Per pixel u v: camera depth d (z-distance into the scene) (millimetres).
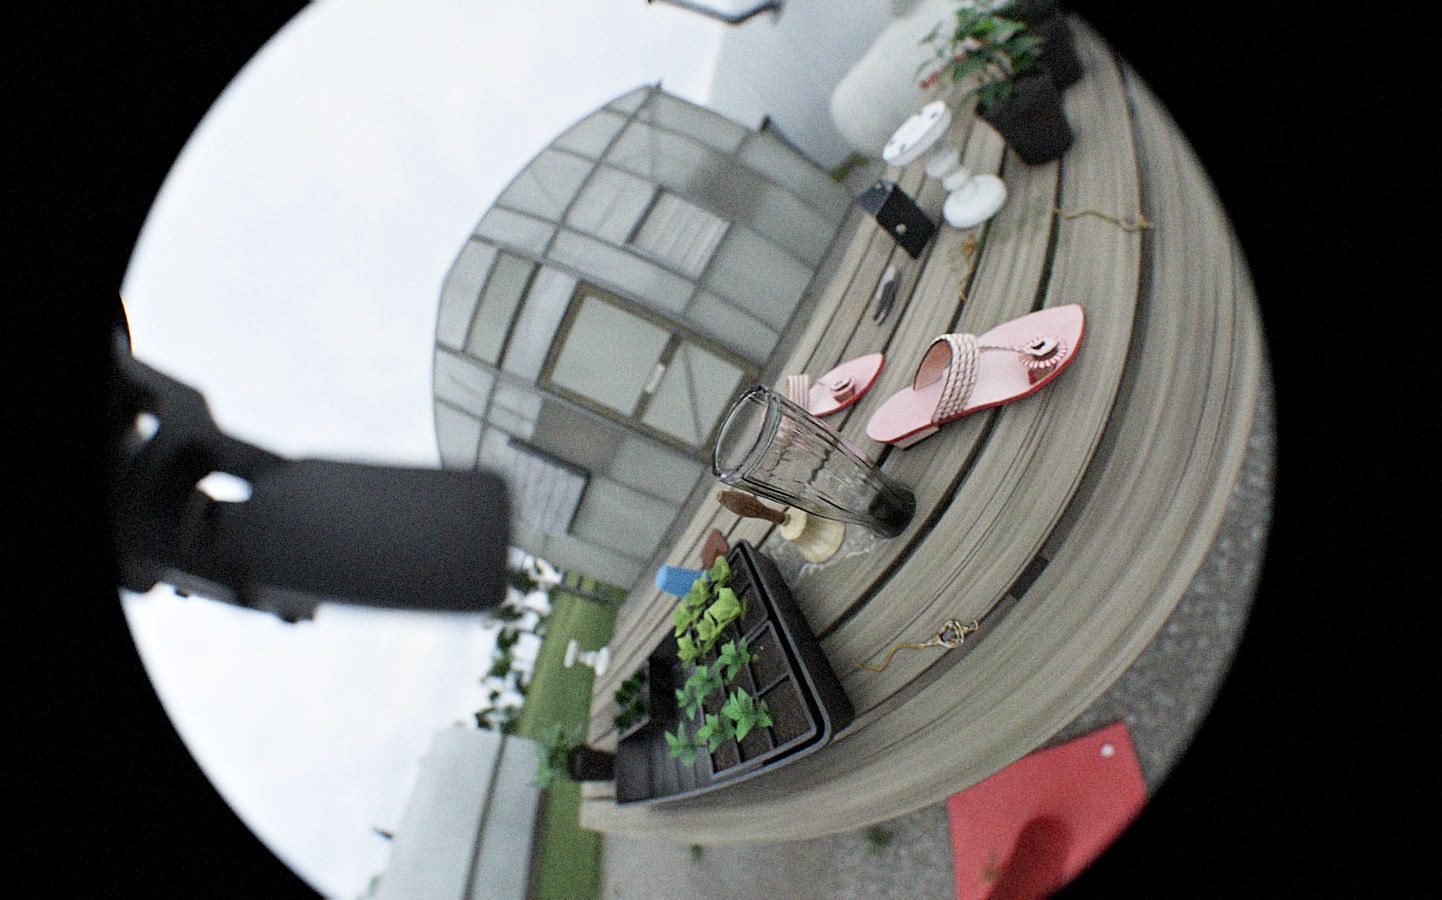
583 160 1858
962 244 229
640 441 2983
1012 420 153
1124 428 61
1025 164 114
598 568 3572
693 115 1749
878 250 417
